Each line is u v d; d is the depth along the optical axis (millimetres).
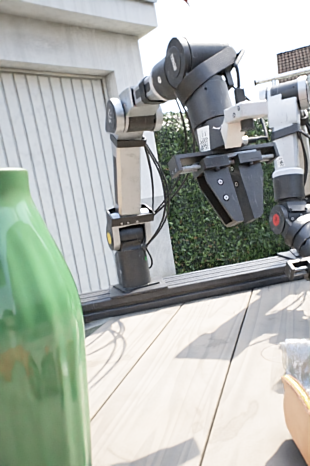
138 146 825
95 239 3435
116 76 3386
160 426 458
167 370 591
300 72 2100
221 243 4250
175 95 539
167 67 547
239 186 518
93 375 615
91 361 669
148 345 698
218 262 4252
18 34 2904
